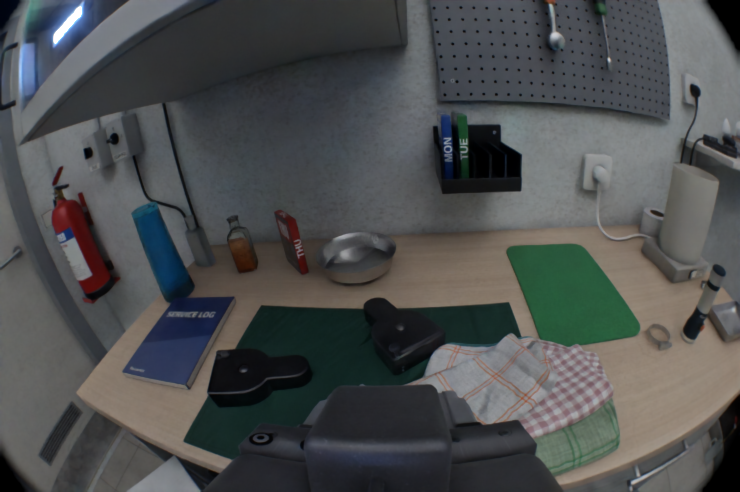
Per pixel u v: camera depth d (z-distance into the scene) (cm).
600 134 49.6
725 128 31.7
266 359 35.8
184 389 34.4
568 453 18.9
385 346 35.5
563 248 53.0
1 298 51.6
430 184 62.3
